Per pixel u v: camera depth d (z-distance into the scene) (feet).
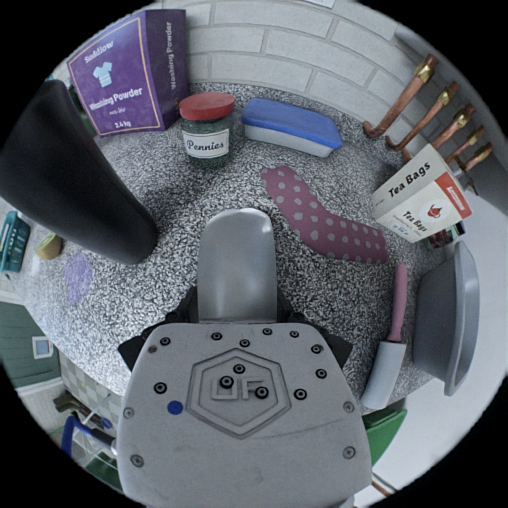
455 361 0.222
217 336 0.238
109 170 0.248
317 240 0.654
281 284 0.600
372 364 0.547
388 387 0.389
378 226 0.771
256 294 0.538
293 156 0.816
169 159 0.699
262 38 0.342
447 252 0.889
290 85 0.694
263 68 0.587
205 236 0.550
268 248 0.539
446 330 0.377
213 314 0.503
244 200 0.679
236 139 0.799
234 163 0.737
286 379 0.170
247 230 0.618
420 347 0.521
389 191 0.667
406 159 0.804
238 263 0.590
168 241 0.583
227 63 0.552
